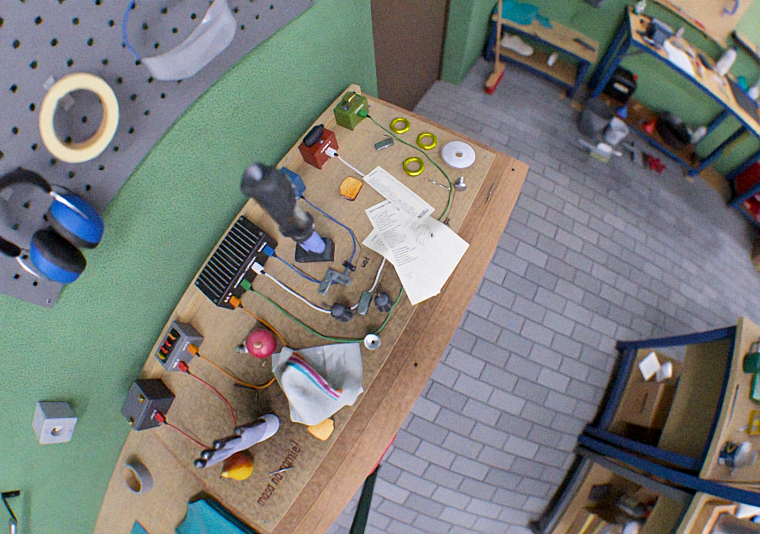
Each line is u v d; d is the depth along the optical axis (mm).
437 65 2003
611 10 1584
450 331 600
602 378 1260
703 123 1722
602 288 1488
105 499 299
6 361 138
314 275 636
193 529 330
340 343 574
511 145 1910
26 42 111
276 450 459
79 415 289
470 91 2126
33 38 118
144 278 454
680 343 878
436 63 1963
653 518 426
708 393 612
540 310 1446
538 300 1470
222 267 561
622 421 1014
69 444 241
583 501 834
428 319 612
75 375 292
